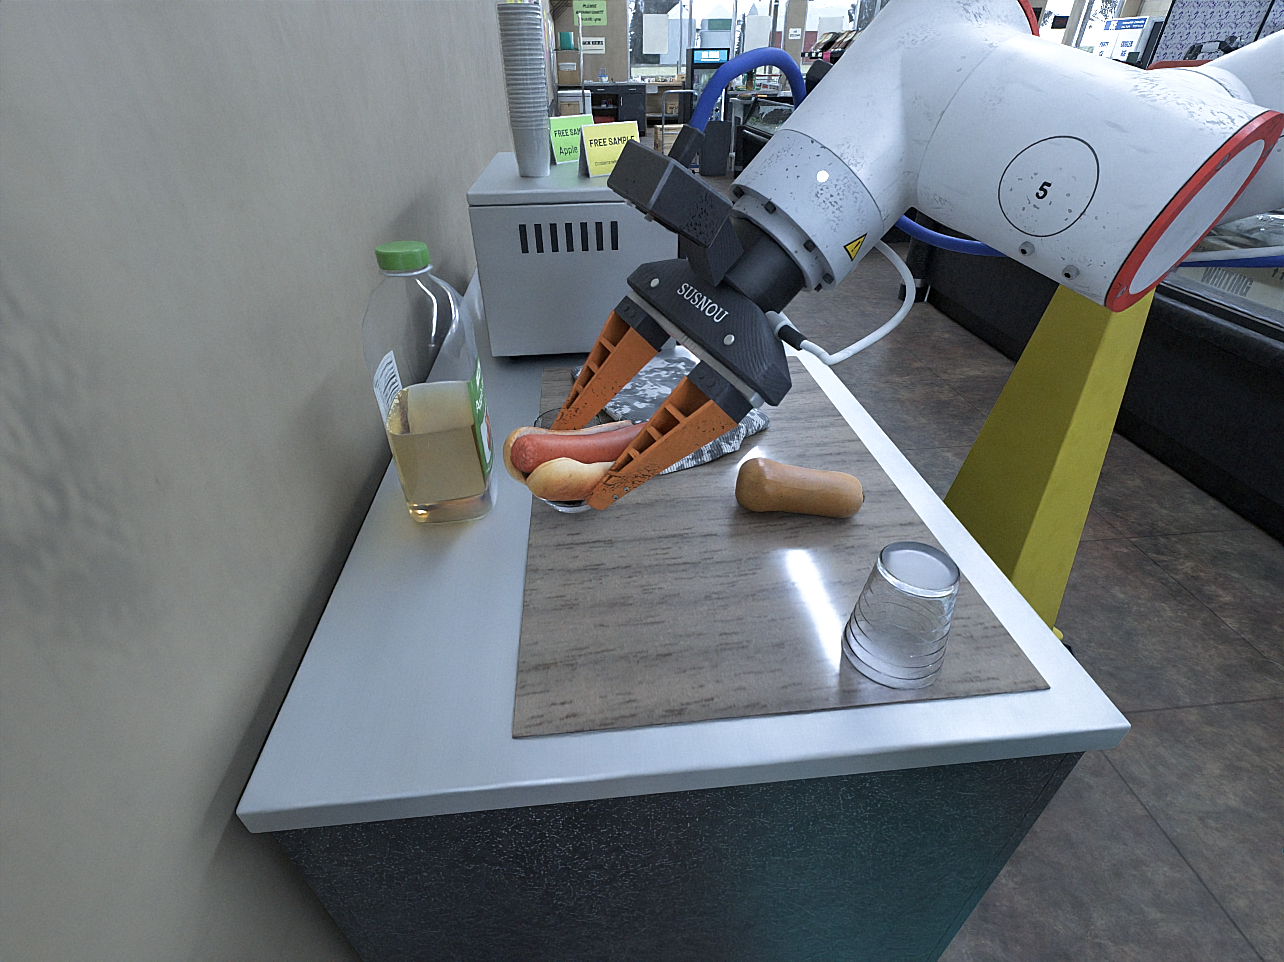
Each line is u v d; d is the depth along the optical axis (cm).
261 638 50.2
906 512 66.4
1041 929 111.8
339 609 55.9
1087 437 116.8
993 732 45.1
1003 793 52.5
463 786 42.2
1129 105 23.2
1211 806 129.7
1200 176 21.7
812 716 46.3
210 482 44.8
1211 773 135.6
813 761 43.9
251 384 51.1
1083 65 24.7
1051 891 116.9
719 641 52.0
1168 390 228.3
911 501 68.4
